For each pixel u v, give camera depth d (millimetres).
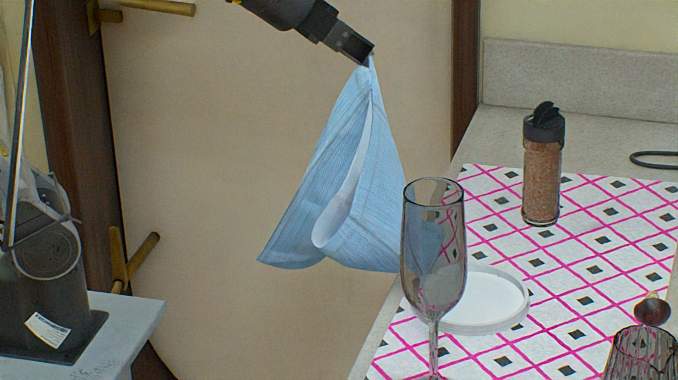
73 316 1418
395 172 1482
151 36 2140
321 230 1444
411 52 2032
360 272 2232
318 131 2135
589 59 1835
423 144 2096
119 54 2170
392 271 1522
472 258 1578
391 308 1507
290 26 1368
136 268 2231
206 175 2229
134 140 2236
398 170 1488
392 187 1477
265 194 2214
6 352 1429
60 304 1404
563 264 1562
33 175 1404
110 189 2266
